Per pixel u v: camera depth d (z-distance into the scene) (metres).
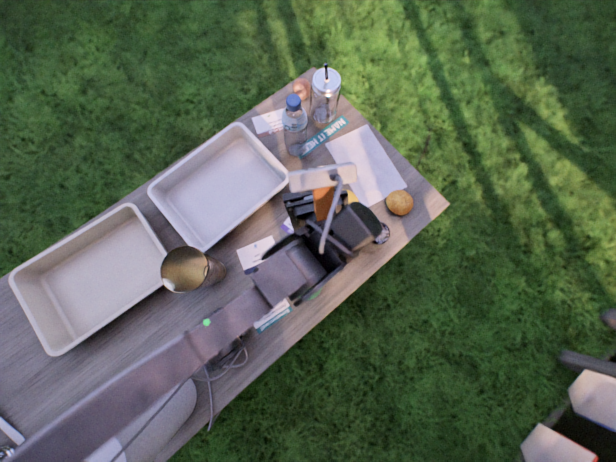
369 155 0.729
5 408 0.576
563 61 1.733
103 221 0.619
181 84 1.582
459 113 1.604
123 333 0.613
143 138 1.540
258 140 0.671
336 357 1.296
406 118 1.594
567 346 1.349
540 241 1.432
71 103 1.571
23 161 1.450
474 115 1.636
